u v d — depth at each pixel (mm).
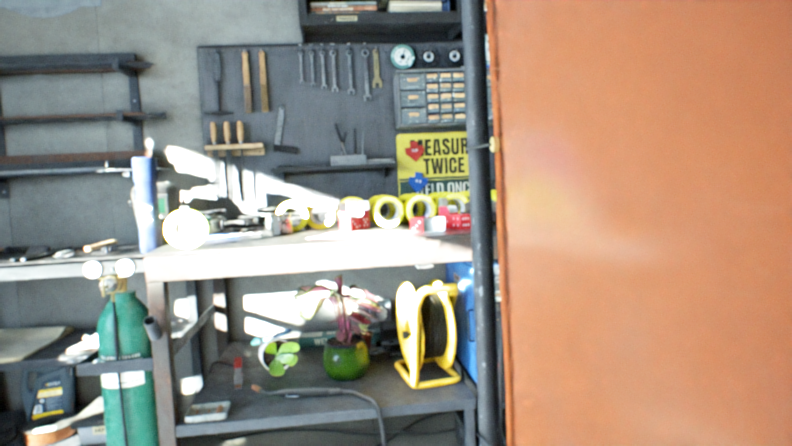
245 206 2649
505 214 428
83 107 2560
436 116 2563
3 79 2515
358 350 2048
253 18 2619
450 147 2739
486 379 483
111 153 2532
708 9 192
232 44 2616
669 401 225
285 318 2724
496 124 436
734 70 181
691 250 207
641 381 245
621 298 260
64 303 2604
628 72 248
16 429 2368
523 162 381
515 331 423
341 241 1762
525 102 370
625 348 257
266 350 2158
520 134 383
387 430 2540
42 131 2547
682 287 213
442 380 1968
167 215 2355
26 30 2513
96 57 2498
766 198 169
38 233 2572
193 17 2589
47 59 2476
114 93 2571
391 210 2349
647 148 235
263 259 1738
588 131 288
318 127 2664
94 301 2619
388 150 2709
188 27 2589
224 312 2618
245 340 2709
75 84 2550
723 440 194
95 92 2562
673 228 218
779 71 162
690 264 208
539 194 358
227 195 2637
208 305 2679
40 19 2517
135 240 2622
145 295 2643
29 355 2181
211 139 2613
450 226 2003
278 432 2576
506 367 452
